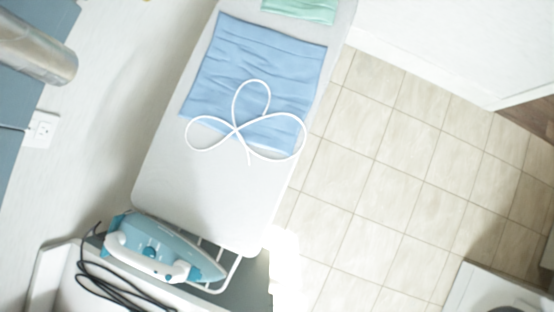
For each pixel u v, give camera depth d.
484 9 0.916
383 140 1.573
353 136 1.574
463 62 1.289
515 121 1.578
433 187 1.556
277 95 0.675
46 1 0.087
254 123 0.670
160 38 0.724
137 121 0.788
